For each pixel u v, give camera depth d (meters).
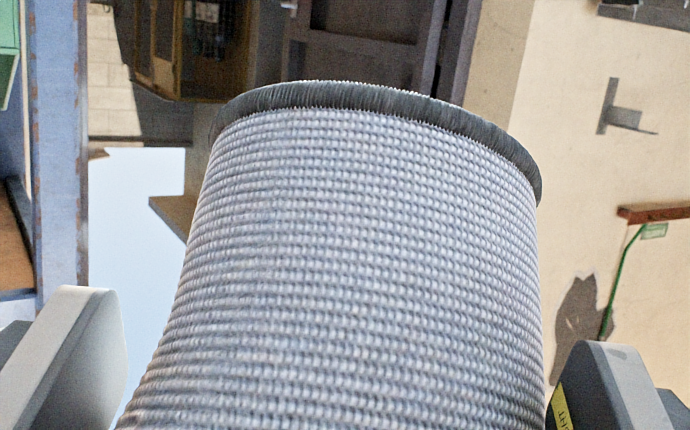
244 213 0.097
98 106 5.692
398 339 0.086
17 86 0.836
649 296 2.061
